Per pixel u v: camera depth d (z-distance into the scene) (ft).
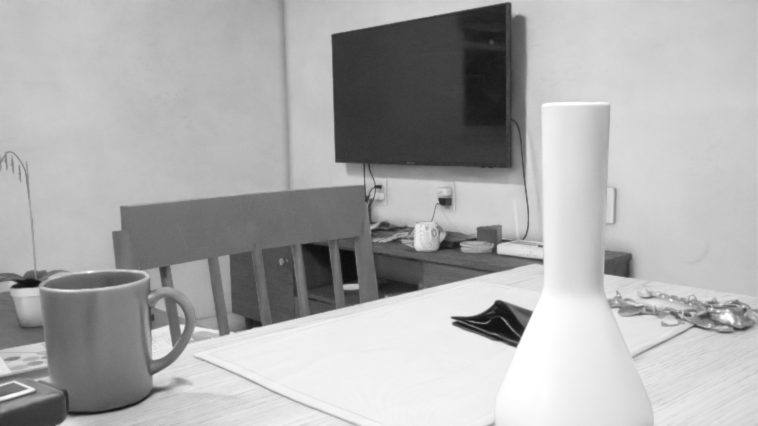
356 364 2.105
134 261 2.722
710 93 6.866
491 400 1.791
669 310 2.536
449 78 8.790
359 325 2.511
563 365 1.290
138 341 1.826
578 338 1.296
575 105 1.271
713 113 6.863
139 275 1.947
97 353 1.757
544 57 8.197
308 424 1.695
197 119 10.923
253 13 11.438
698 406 1.753
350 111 10.227
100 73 9.897
